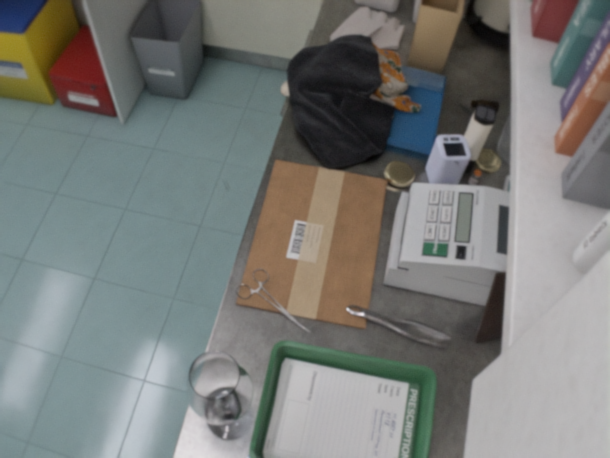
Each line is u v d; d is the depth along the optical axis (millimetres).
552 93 495
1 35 1960
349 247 959
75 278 1892
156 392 1711
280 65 2410
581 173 404
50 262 1917
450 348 880
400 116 1116
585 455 191
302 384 835
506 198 878
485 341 888
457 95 1161
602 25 409
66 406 1670
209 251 1968
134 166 2139
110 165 2138
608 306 203
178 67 2144
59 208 2030
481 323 849
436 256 839
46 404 1668
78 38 2217
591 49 427
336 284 923
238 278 926
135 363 1753
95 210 2032
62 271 1902
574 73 481
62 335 1786
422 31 1100
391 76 1119
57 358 1746
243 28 2275
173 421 1668
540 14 513
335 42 1165
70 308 1835
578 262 397
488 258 821
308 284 921
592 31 438
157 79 2229
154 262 1937
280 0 2113
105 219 2015
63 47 2246
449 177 1004
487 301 816
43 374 1716
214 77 2395
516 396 281
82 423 1647
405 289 929
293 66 1105
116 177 2110
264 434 799
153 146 2191
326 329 888
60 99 2238
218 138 2224
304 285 920
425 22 1079
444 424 819
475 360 871
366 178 1033
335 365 856
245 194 2094
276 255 946
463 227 856
